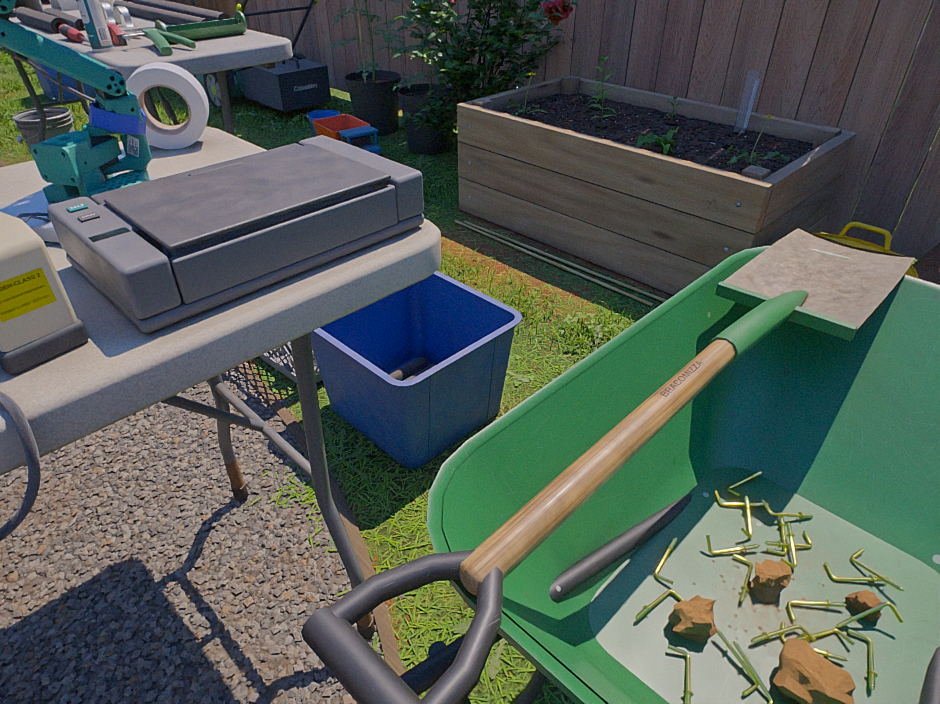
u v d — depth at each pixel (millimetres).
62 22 1750
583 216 2162
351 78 3419
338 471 1419
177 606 1150
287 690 1028
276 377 1699
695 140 2175
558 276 2150
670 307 896
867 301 885
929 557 828
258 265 578
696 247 1906
